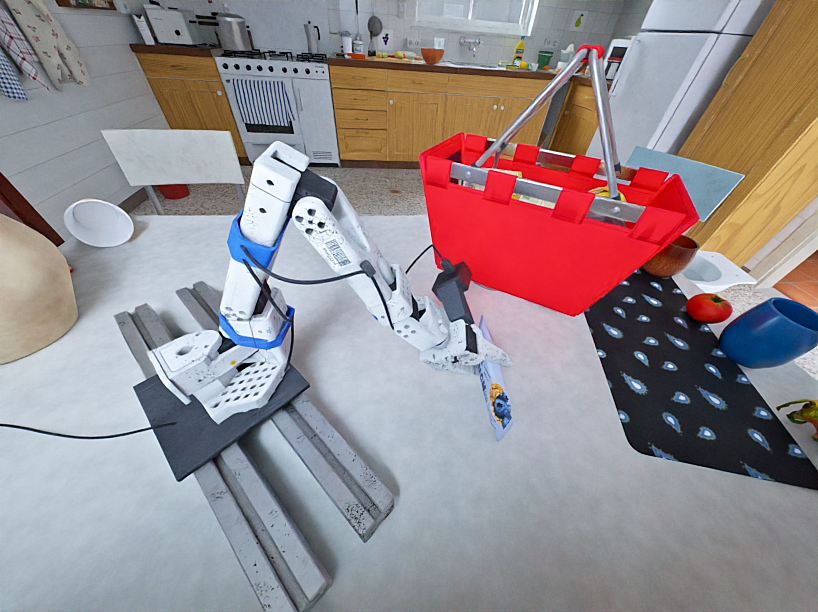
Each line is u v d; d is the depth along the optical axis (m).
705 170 1.052
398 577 0.250
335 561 0.255
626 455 0.337
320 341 0.430
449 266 0.343
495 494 0.300
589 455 0.335
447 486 0.303
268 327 0.264
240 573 0.246
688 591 0.255
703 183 1.063
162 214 1.090
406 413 0.358
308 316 0.466
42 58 1.572
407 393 0.378
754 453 0.346
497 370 0.348
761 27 1.481
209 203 2.313
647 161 1.173
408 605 0.238
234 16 2.201
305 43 2.699
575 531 0.282
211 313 0.413
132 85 2.211
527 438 0.345
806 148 1.408
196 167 1.023
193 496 0.283
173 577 0.242
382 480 0.303
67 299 0.397
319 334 0.440
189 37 2.315
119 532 0.260
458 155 0.568
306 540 0.264
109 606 0.228
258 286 0.222
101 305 0.455
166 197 2.306
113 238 0.583
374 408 0.360
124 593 0.234
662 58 1.823
